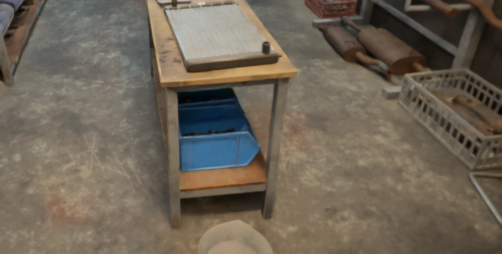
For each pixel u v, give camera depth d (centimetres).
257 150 181.3
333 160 219.4
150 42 289.4
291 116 254.1
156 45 172.2
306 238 178.9
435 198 194.6
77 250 178.7
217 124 198.0
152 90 286.5
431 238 176.2
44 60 332.0
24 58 336.5
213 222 188.3
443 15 277.1
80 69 316.7
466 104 242.3
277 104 158.3
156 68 266.1
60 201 203.1
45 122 259.8
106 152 232.8
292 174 212.0
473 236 176.1
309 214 189.8
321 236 179.4
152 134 244.9
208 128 198.7
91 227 188.8
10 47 328.6
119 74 307.5
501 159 206.0
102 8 425.5
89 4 437.1
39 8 411.2
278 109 159.5
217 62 150.7
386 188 201.2
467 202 191.8
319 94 273.4
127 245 179.8
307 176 210.3
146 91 285.8
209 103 196.7
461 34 263.1
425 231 179.3
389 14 335.2
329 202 195.3
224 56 152.4
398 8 323.2
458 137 214.5
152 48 290.9
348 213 189.3
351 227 182.7
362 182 205.2
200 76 149.0
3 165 227.3
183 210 195.0
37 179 216.8
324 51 324.5
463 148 211.8
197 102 213.4
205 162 182.9
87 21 397.5
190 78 148.1
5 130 254.5
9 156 233.5
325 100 267.2
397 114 251.2
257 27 183.4
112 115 263.2
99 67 318.1
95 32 374.6
